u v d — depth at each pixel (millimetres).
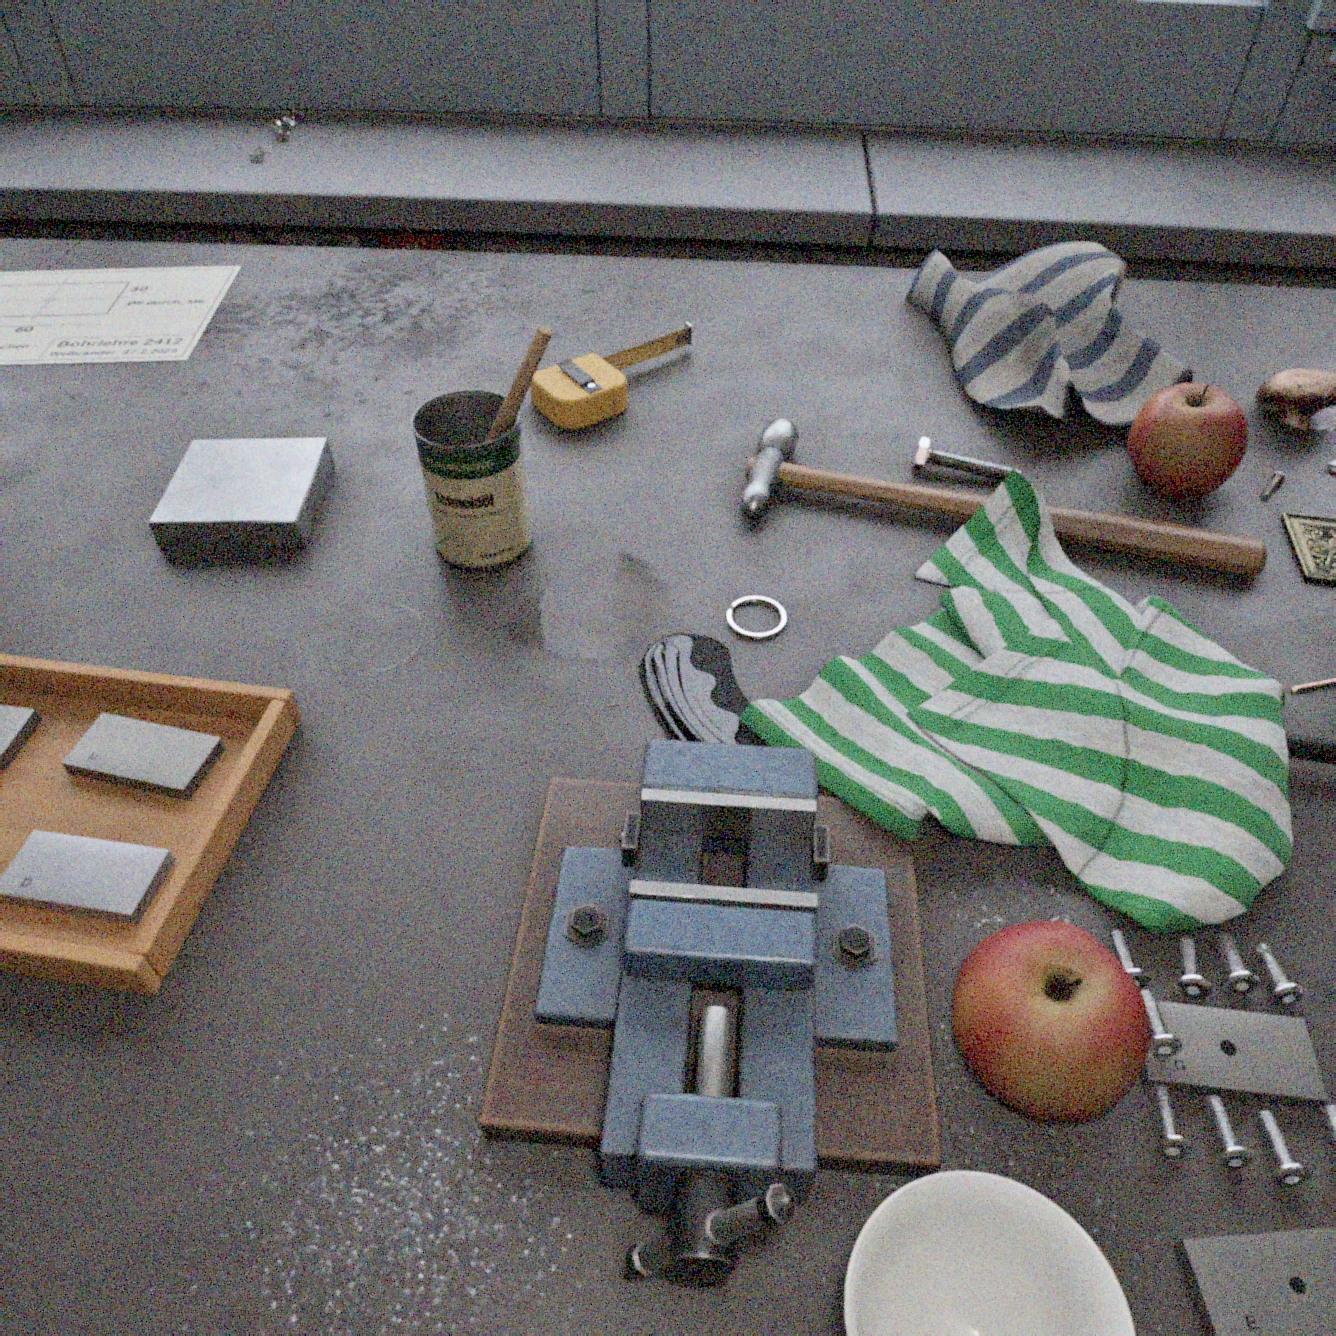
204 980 383
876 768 438
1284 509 587
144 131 942
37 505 589
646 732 469
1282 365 702
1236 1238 313
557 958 363
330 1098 352
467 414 536
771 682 491
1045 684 458
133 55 954
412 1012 374
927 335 729
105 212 860
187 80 967
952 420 651
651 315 749
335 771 453
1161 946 393
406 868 418
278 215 850
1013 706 460
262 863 419
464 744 464
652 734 468
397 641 510
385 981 383
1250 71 885
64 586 539
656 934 328
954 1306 288
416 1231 323
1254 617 523
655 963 328
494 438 512
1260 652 505
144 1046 365
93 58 959
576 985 356
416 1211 327
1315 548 559
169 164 883
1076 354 694
